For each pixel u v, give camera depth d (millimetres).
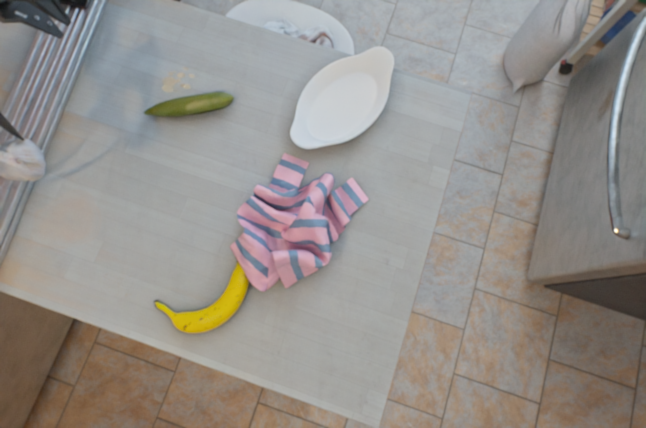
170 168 767
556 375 1557
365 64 797
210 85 808
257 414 1516
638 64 1259
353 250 734
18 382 1305
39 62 783
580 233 1274
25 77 780
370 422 668
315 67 819
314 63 821
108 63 817
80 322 1586
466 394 1538
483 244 1672
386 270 726
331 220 744
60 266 722
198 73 814
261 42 831
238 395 1530
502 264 1654
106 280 718
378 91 796
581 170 1394
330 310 709
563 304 1619
